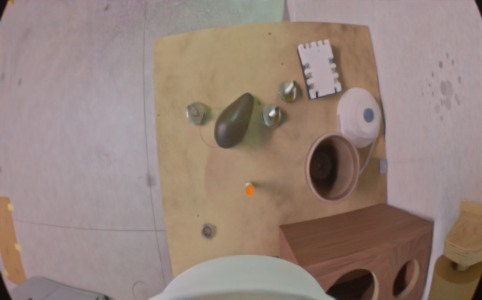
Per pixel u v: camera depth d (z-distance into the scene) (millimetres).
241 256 90
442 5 241
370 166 513
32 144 1258
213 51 511
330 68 484
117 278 1262
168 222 509
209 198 510
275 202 511
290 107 512
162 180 509
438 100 308
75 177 1262
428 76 327
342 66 513
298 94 512
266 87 512
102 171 1264
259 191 511
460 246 158
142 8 1269
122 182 1265
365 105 469
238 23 1273
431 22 284
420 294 313
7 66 1255
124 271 1262
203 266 85
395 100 456
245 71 511
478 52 184
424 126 359
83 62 1264
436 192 326
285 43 512
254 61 512
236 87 511
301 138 512
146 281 1263
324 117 513
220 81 511
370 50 514
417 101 374
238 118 446
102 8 1266
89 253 1260
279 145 512
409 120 410
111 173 1264
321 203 512
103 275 1261
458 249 160
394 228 351
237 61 511
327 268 311
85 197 1262
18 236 1252
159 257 1265
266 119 495
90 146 1263
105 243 1262
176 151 510
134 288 1262
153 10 1269
